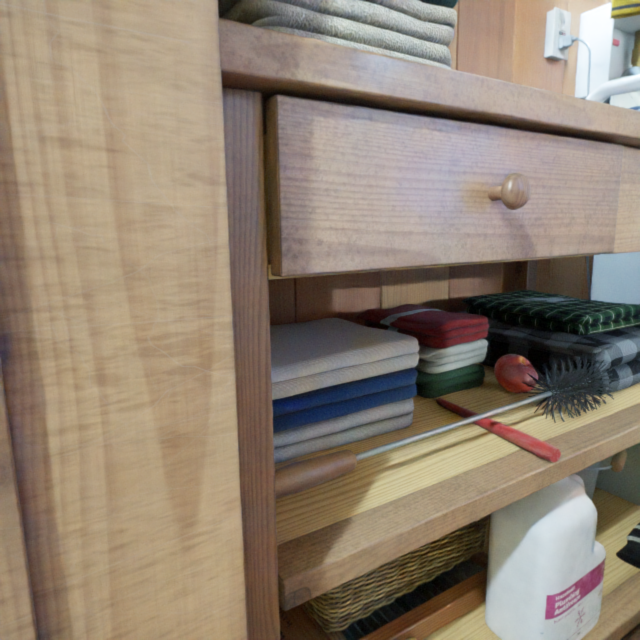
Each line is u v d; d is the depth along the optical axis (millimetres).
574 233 553
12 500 221
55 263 227
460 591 823
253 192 355
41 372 230
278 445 617
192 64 246
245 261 359
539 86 1289
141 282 248
